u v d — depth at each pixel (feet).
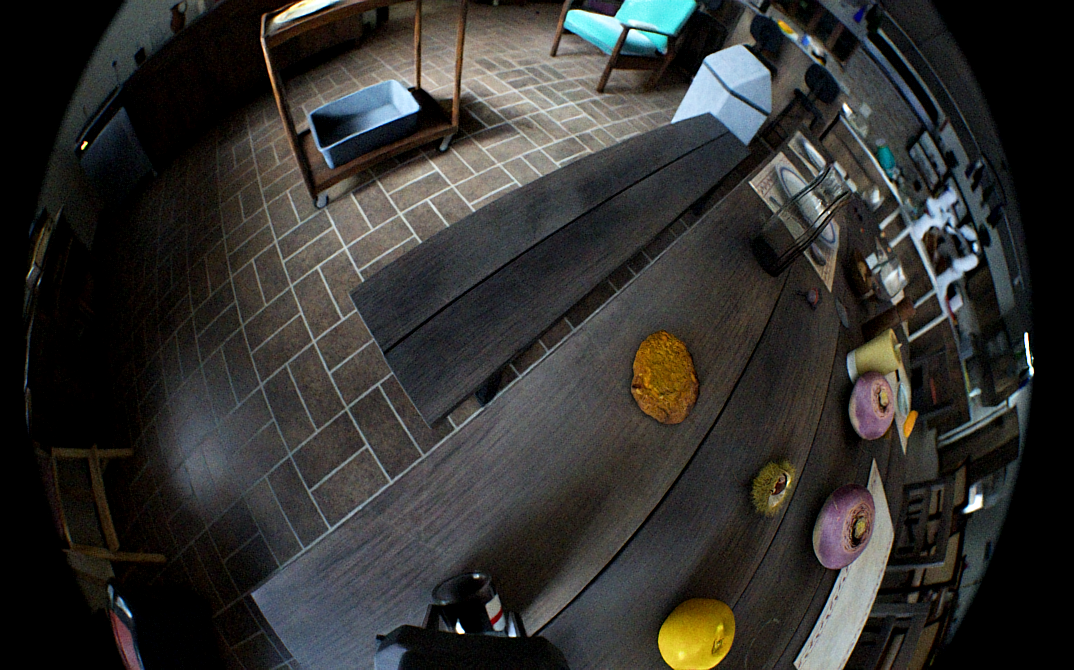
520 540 0.822
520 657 0.439
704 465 1.001
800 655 0.681
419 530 0.780
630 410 1.027
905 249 5.168
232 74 3.651
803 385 1.244
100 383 1.821
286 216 3.777
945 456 5.208
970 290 4.483
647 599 0.798
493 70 6.066
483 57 6.297
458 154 4.741
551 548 0.826
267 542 2.320
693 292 1.274
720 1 5.431
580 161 2.977
